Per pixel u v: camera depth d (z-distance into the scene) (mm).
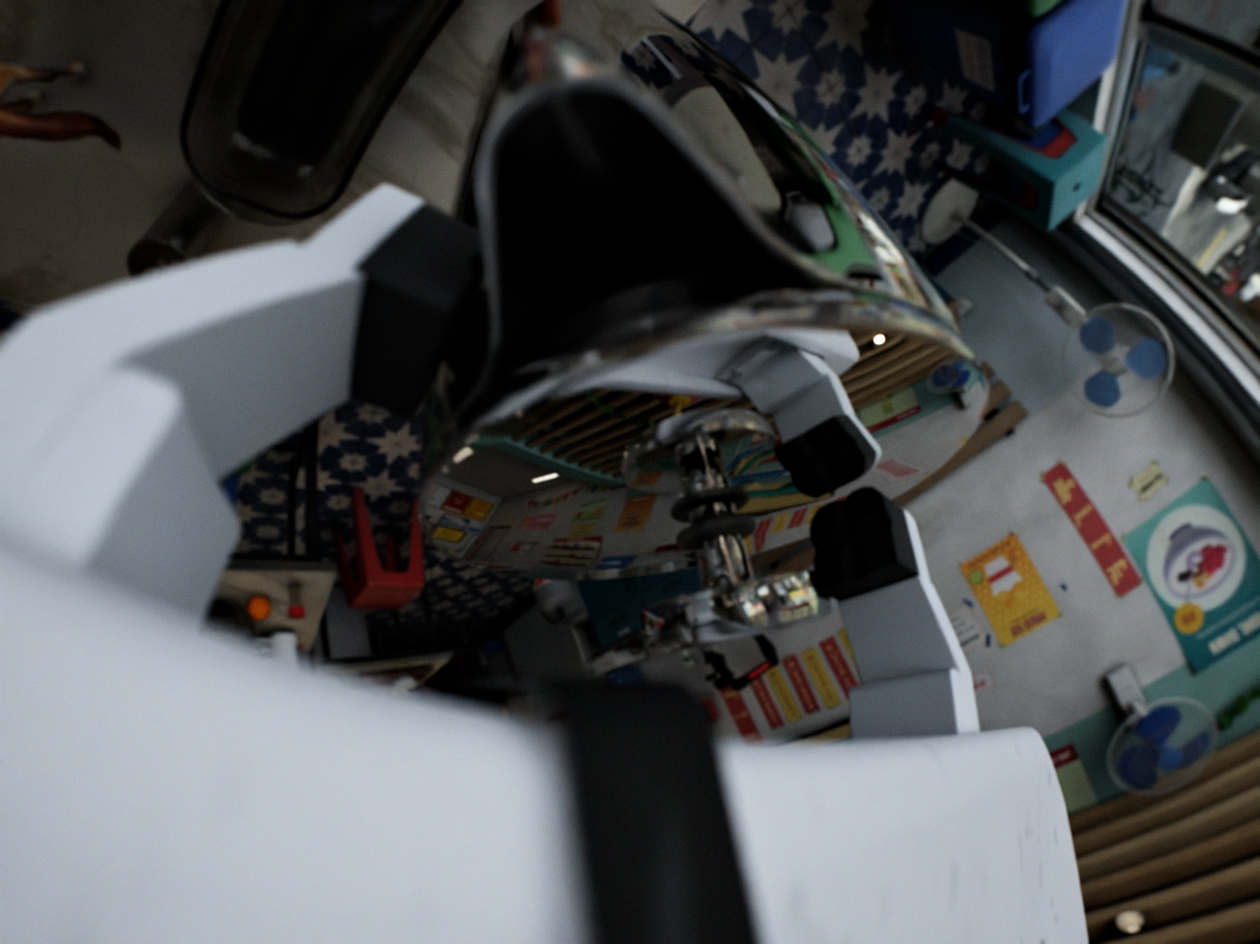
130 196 195
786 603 60
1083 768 1144
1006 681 1457
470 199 63
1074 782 1155
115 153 165
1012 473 1544
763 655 2286
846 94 967
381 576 1590
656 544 93
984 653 1544
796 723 2100
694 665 2578
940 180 1361
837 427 53
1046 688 1333
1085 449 1326
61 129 103
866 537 73
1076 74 515
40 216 154
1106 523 1248
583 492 60
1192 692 901
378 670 1578
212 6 133
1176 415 1049
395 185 322
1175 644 986
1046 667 1350
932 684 61
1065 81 533
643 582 2363
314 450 989
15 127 80
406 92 257
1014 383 1545
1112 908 609
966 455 1648
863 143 1142
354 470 1594
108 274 226
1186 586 985
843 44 819
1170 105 1078
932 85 966
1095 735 1146
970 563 1639
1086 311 1305
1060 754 1227
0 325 462
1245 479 839
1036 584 1431
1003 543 1548
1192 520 991
